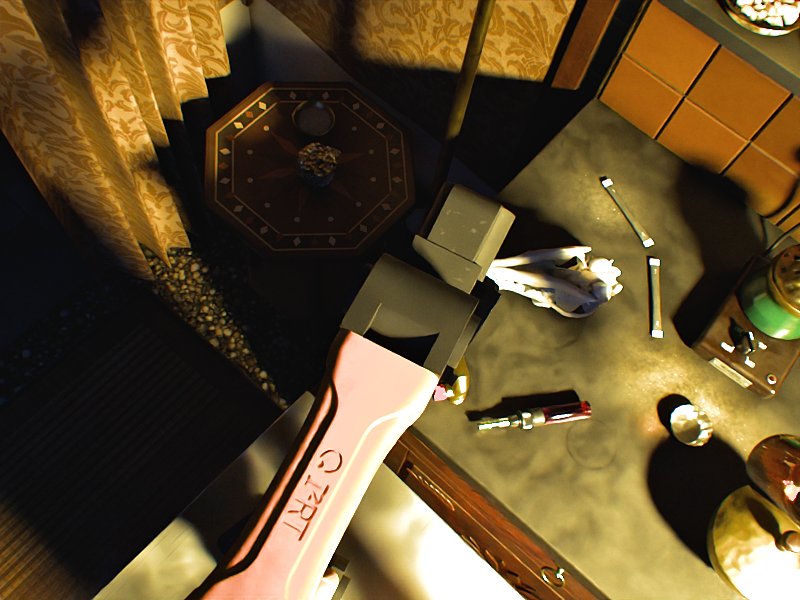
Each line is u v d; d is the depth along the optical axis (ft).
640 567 2.882
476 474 2.959
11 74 4.013
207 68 5.188
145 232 5.903
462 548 2.768
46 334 6.081
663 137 3.575
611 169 3.559
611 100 3.632
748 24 2.401
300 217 4.576
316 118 4.810
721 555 2.685
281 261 4.476
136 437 5.789
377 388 1.418
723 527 2.717
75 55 3.948
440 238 1.671
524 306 3.252
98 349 6.023
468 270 1.660
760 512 2.717
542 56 3.849
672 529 2.947
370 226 4.595
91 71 4.287
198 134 5.514
